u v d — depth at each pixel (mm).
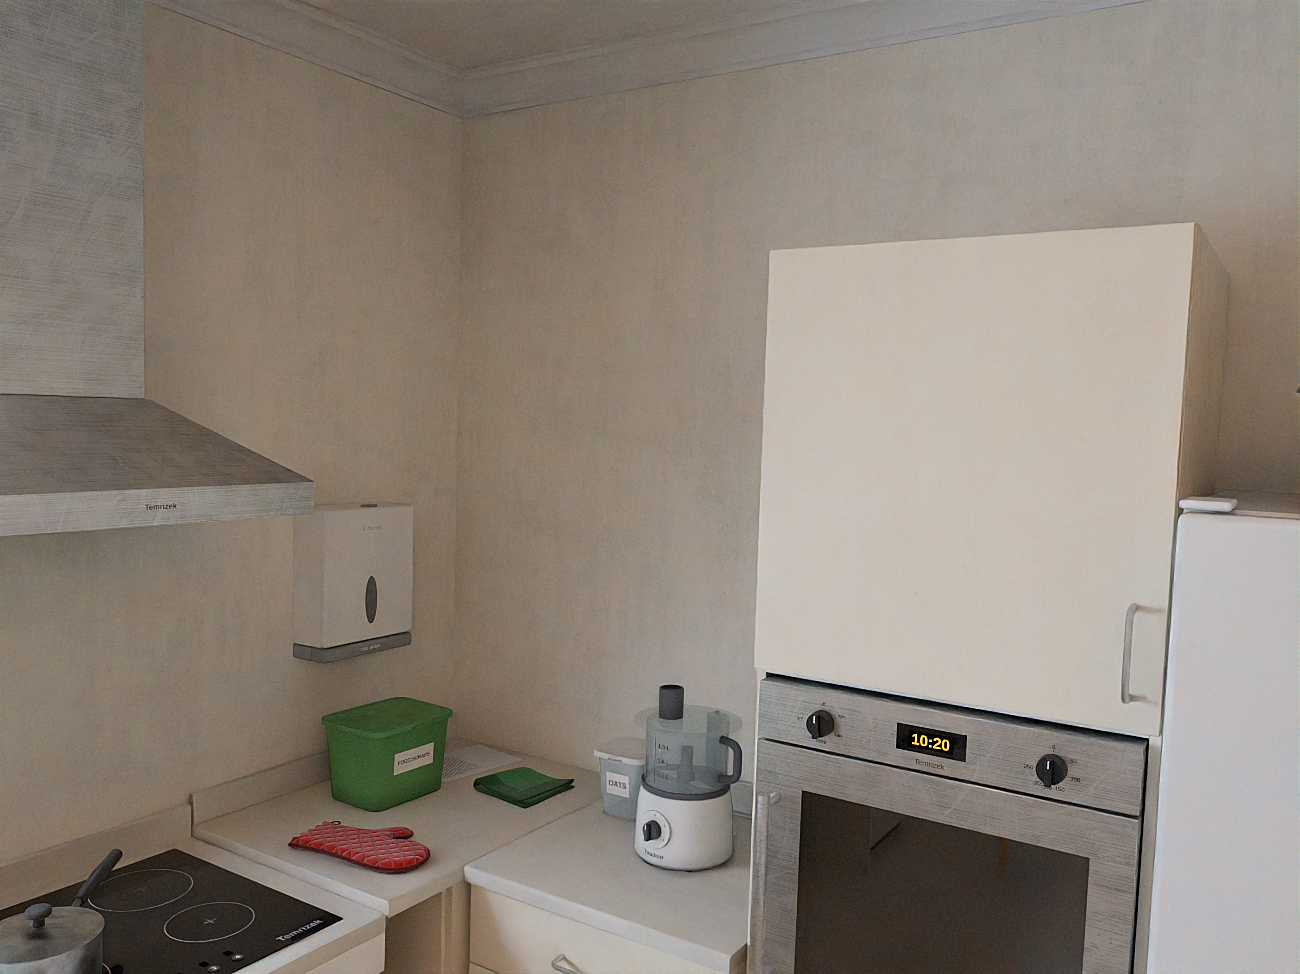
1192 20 1895
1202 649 1321
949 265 1571
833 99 2271
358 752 2380
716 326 2454
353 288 2572
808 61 2298
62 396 1759
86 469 1610
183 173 2177
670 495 2545
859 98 2240
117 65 1804
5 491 1472
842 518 1683
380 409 2672
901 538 1631
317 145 2454
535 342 2748
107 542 2093
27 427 1632
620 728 2659
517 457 2799
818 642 1716
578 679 2724
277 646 2455
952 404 1578
